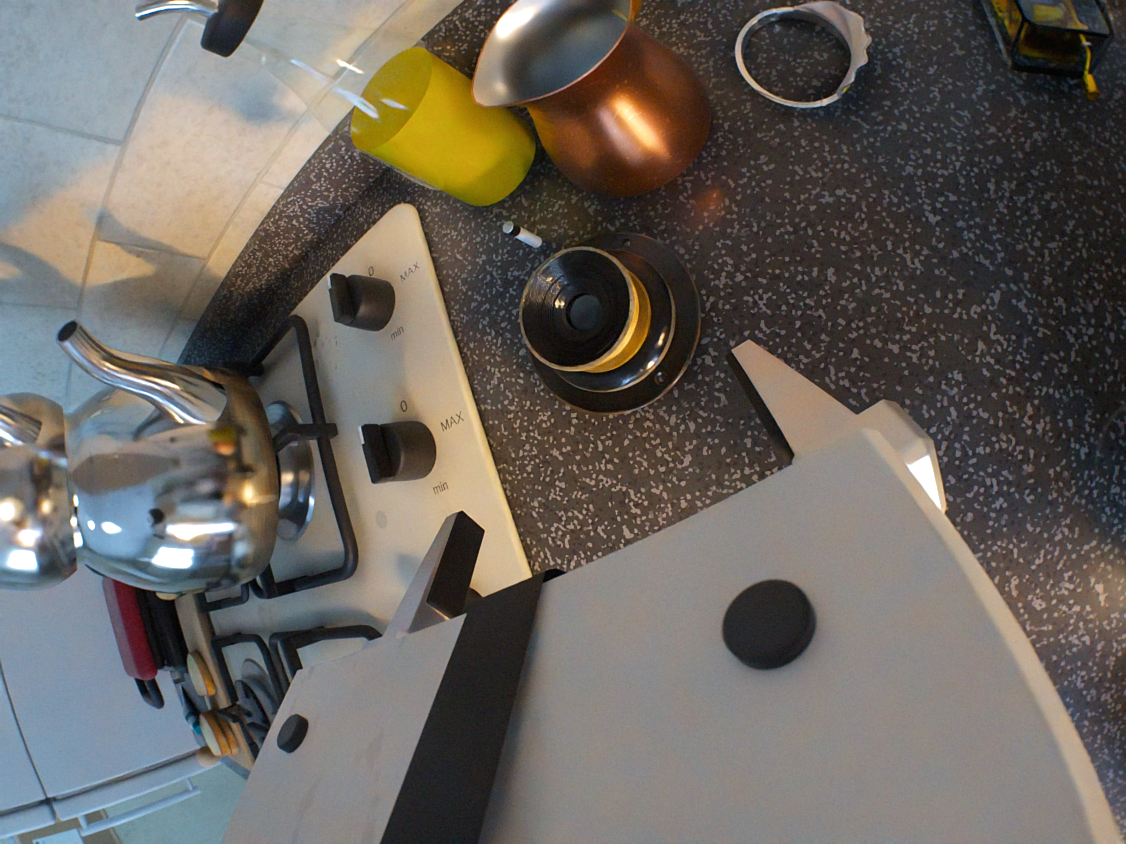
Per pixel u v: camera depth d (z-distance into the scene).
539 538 0.238
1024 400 0.121
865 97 0.144
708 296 0.190
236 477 0.261
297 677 0.066
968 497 0.134
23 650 0.561
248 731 0.441
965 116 0.121
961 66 0.117
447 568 0.103
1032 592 0.116
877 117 0.143
